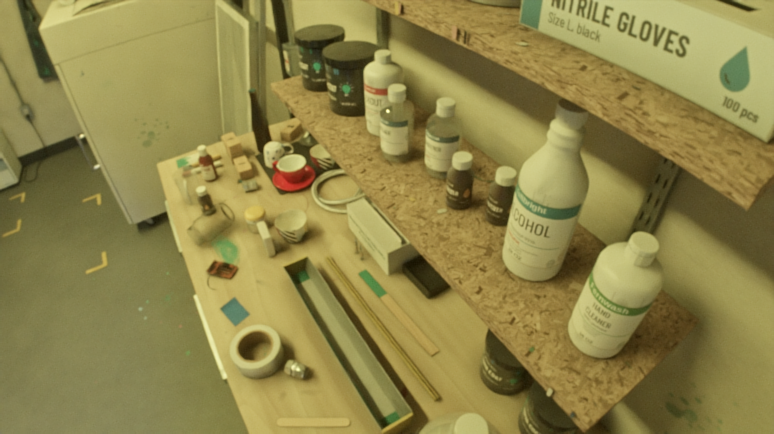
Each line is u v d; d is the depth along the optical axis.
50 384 1.758
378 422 0.796
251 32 1.545
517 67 0.344
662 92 0.288
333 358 0.940
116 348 1.931
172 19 1.942
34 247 2.438
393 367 0.924
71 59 1.772
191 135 2.354
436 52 0.850
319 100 0.979
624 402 0.734
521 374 0.807
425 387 0.876
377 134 0.855
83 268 2.314
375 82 0.779
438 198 0.717
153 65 2.019
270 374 0.905
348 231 1.238
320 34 0.949
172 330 2.022
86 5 1.724
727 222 0.464
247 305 1.046
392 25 0.949
